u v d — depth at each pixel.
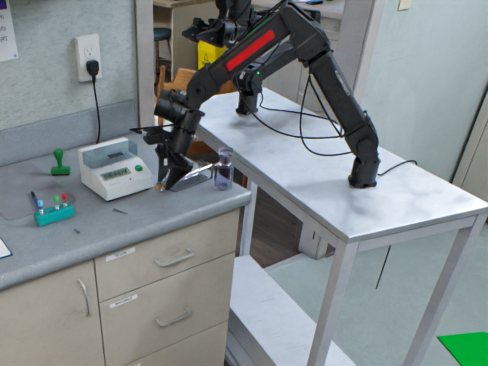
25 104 1.561
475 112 2.755
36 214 1.303
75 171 1.554
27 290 1.229
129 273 1.362
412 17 2.149
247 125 1.649
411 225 1.147
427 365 2.140
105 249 1.247
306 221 1.251
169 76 5.548
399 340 2.262
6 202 1.415
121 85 1.680
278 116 1.696
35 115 1.595
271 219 3.122
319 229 1.209
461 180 2.932
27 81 1.527
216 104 1.820
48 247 1.230
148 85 1.712
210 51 4.508
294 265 2.740
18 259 1.197
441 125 2.668
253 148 1.507
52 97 1.590
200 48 4.601
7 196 1.443
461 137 2.820
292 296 2.540
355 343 2.263
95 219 1.322
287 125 1.630
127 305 1.425
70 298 1.309
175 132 1.309
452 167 2.944
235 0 1.483
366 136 1.203
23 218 1.347
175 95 1.258
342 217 1.180
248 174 1.463
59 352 1.396
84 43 1.522
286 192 1.300
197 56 4.831
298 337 1.821
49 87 1.569
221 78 1.204
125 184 1.378
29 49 1.481
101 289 1.344
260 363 1.837
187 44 4.714
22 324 1.279
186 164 1.308
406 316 2.380
